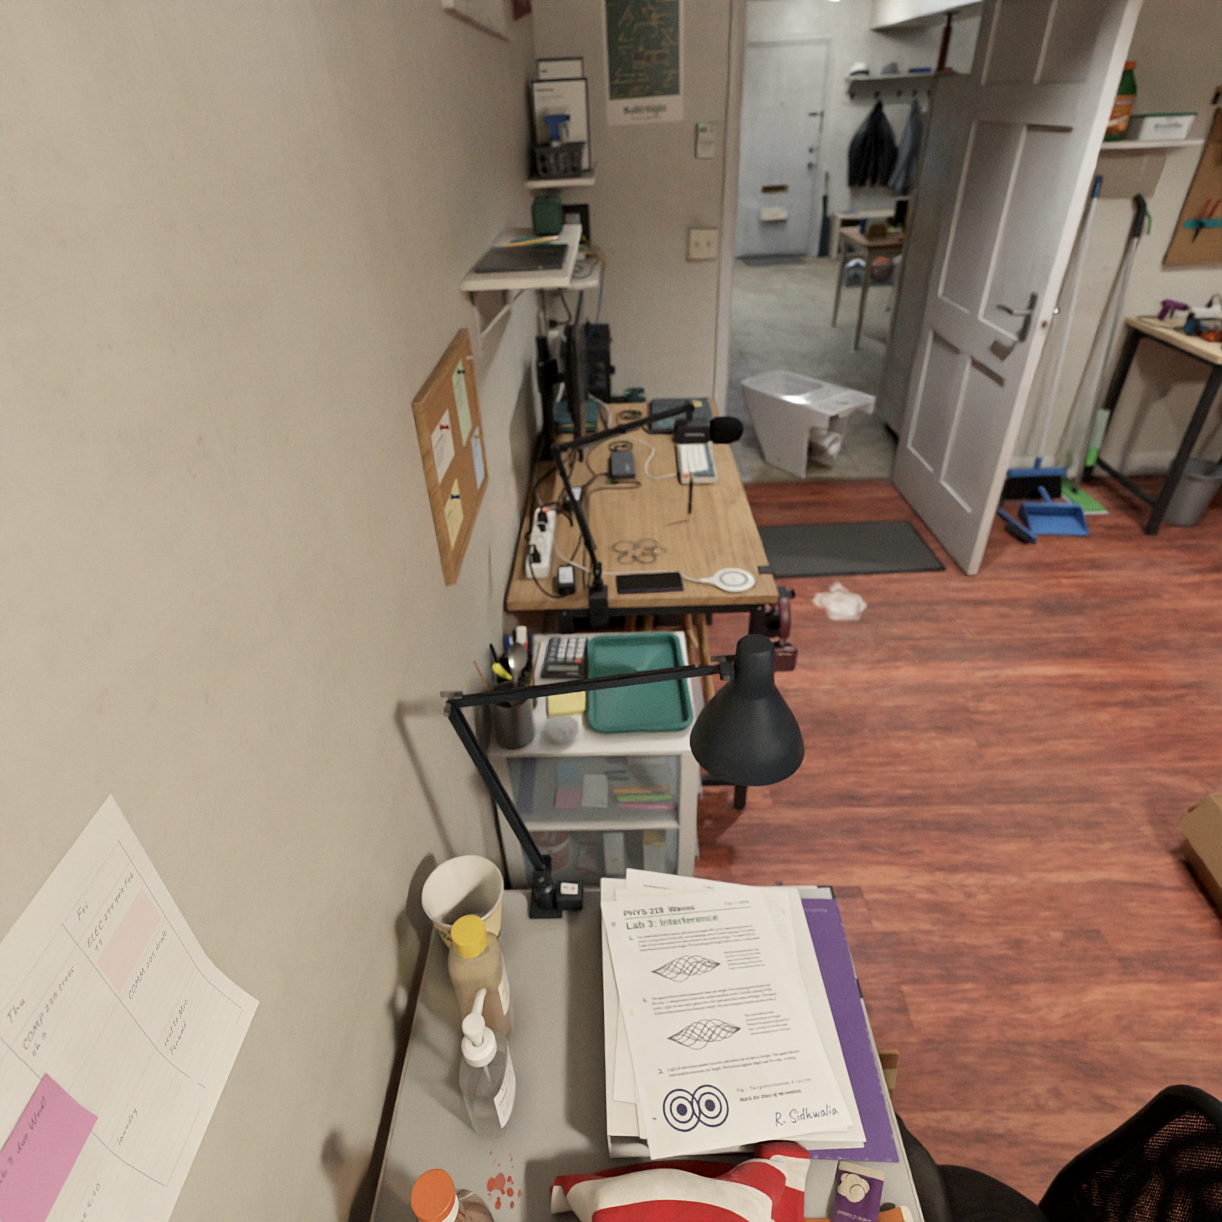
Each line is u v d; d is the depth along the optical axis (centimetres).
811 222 870.9
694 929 92.4
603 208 311.1
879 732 233.8
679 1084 77.5
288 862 62.3
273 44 63.6
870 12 761.0
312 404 69.6
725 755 78.5
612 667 161.4
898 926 179.9
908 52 779.4
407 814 95.7
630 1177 67.7
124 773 42.4
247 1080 54.9
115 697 41.9
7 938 34.2
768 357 563.0
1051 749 224.9
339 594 75.0
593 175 246.7
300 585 66.0
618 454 231.5
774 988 87.3
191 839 48.7
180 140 49.6
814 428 380.3
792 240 882.0
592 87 287.5
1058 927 178.0
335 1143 70.4
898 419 408.1
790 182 848.1
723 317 333.8
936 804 209.7
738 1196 66.9
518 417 208.9
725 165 300.5
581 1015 88.8
